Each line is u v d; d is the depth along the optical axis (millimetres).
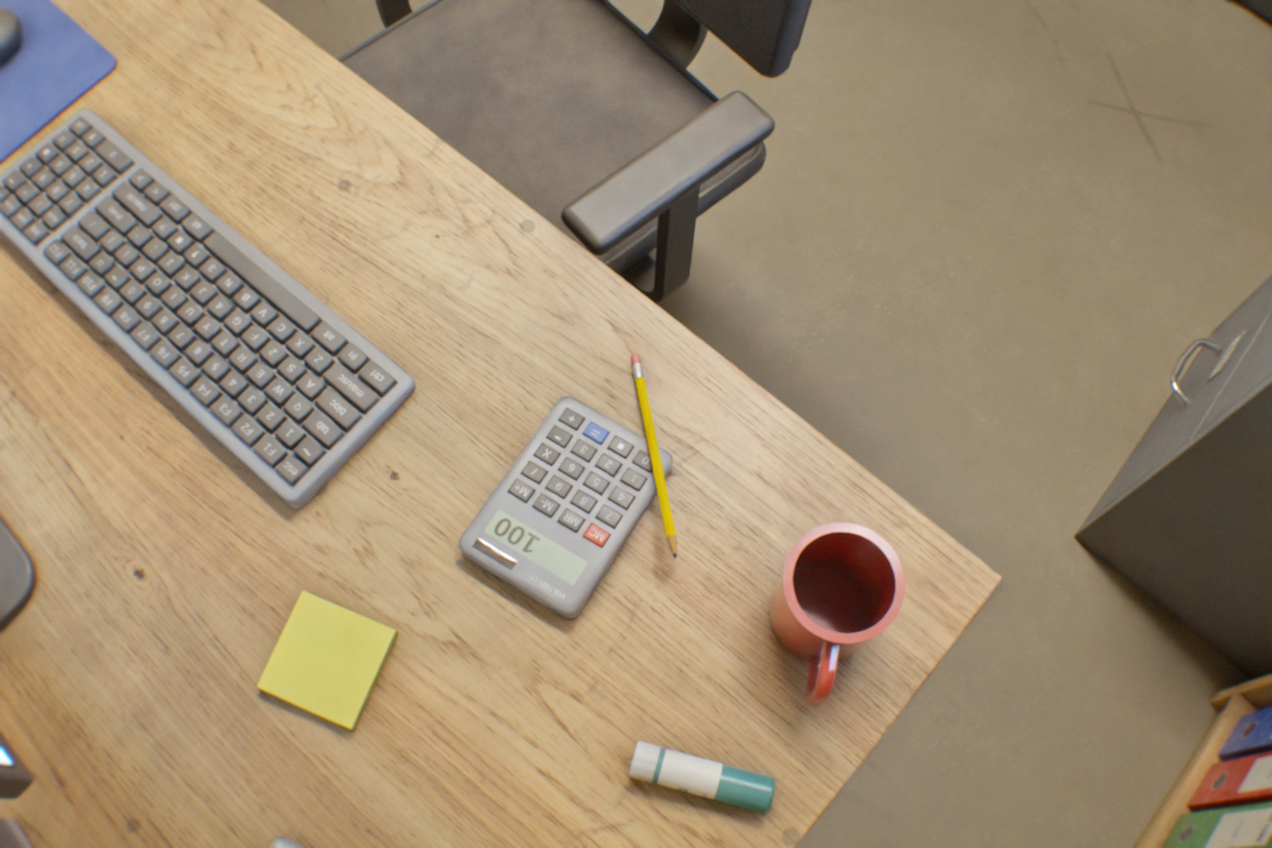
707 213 1777
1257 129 1900
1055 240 1783
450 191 908
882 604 728
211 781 720
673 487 814
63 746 723
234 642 758
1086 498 1610
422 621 770
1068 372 1690
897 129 1858
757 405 842
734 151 1021
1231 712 1403
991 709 1486
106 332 828
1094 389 1680
